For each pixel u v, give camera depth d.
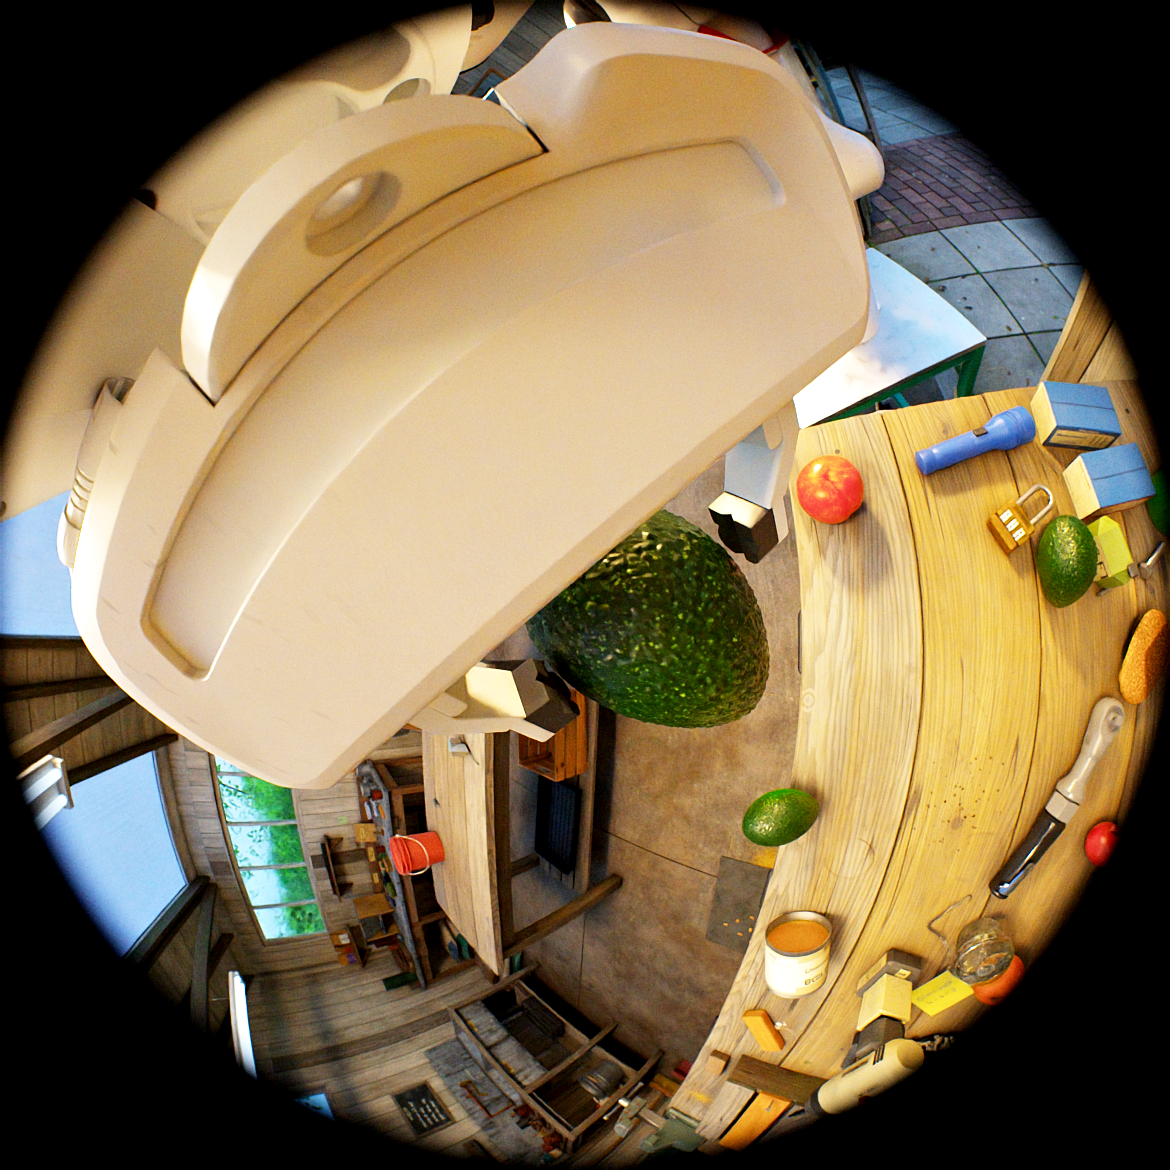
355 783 2.063
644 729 1.462
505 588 0.050
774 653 1.113
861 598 0.311
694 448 0.050
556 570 0.052
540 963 1.610
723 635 0.081
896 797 0.231
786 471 0.074
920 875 0.172
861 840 0.243
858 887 0.220
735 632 0.083
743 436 0.054
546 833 1.500
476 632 0.052
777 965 0.194
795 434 0.068
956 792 0.180
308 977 1.031
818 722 0.324
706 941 0.951
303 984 0.934
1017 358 0.402
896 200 0.552
